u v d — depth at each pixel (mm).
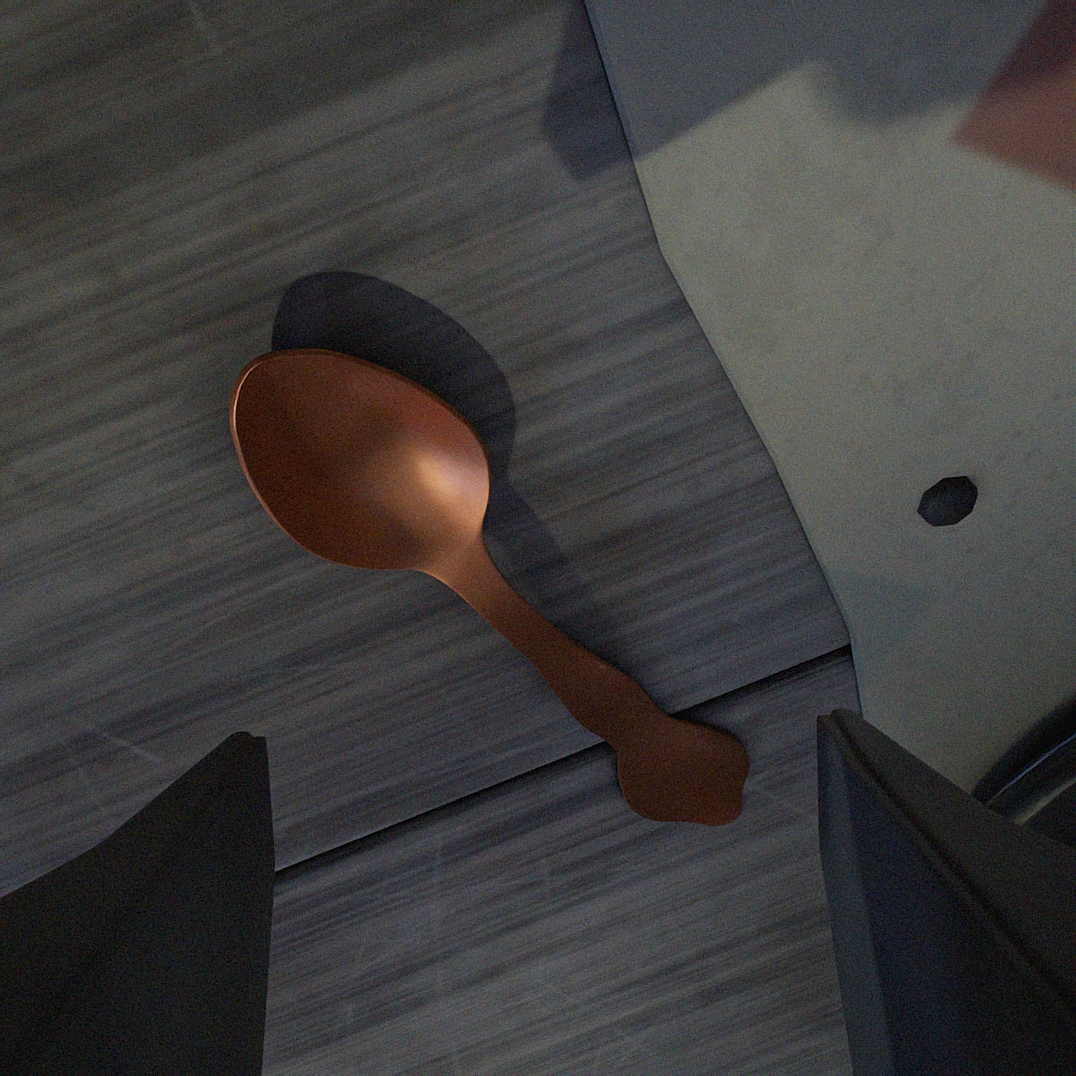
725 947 280
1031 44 180
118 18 156
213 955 122
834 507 218
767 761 250
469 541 200
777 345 198
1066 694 255
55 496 190
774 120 178
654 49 170
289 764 227
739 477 212
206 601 205
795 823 262
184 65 161
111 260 172
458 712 228
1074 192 194
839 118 180
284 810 233
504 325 189
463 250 181
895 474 216
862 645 236
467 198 177
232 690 215
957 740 256
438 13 163
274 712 220
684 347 197
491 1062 286
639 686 229
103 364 180
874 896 122
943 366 206
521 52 168
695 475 210
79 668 207
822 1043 307
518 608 208
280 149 169
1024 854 106
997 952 95
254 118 166
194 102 163
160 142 165
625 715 232
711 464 209
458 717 229
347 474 196
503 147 174
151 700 213
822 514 218
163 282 175
